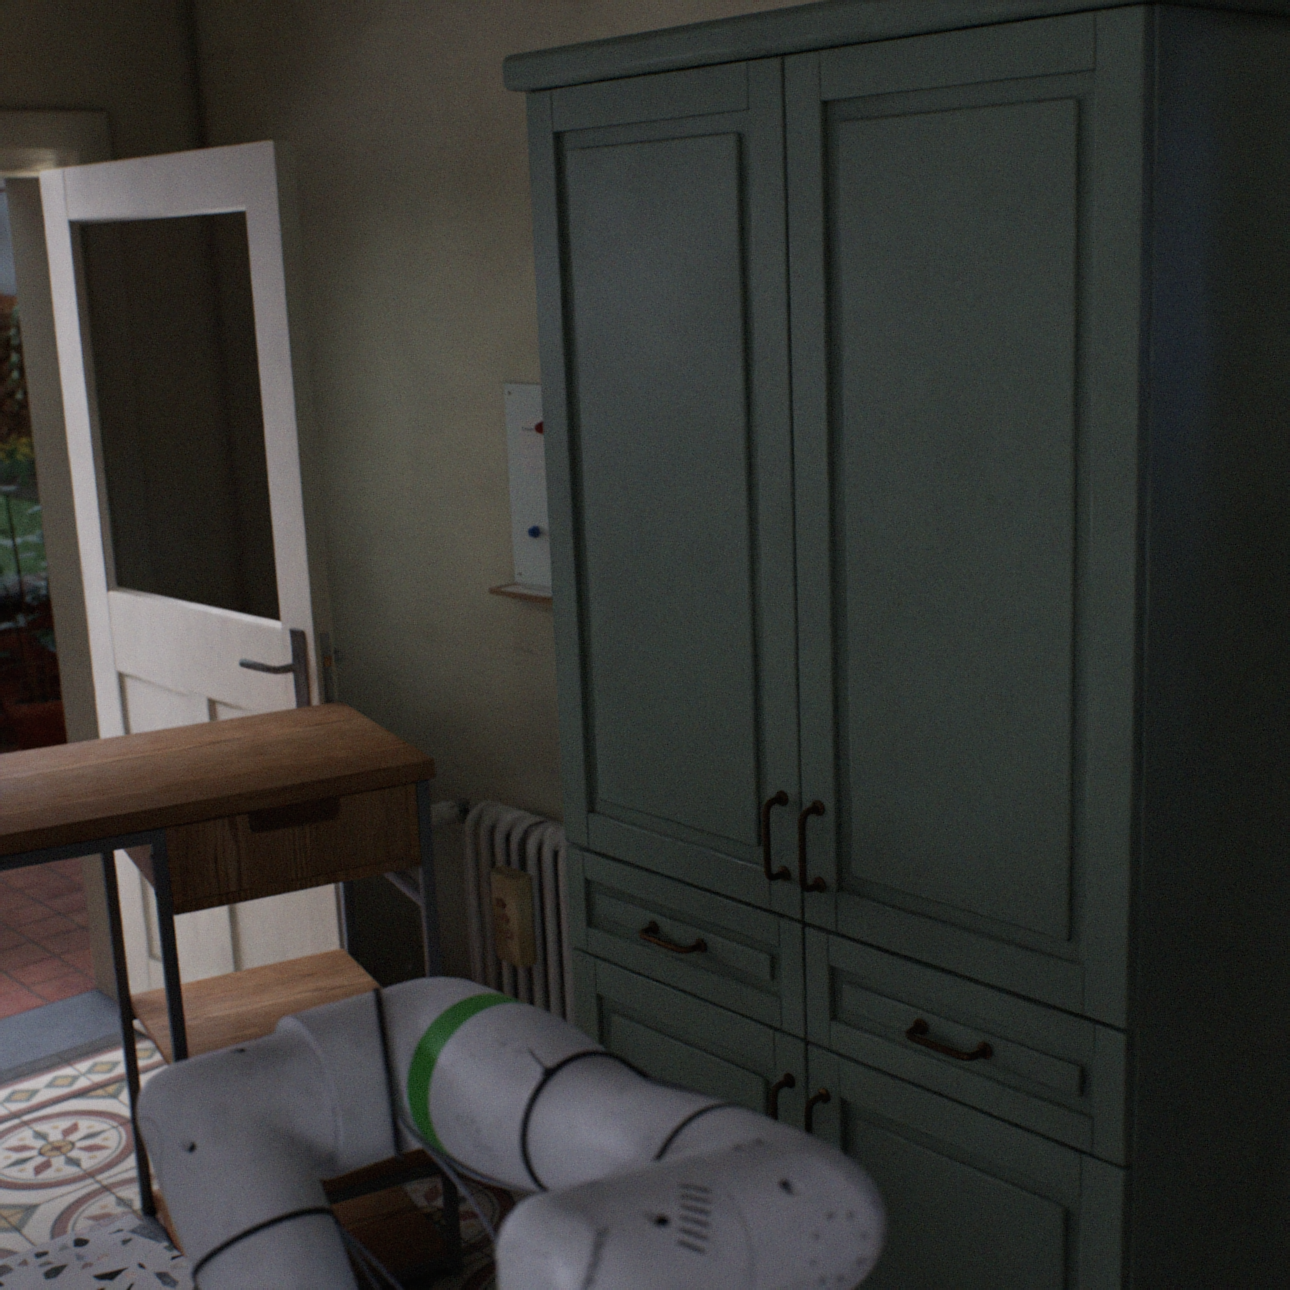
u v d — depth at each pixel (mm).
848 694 2263
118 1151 3805
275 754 3158
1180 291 1887
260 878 2977
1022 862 2090
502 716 3730
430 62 3524
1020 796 2075
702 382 2348
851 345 2146
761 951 2466
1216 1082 2170
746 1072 2528
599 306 2473
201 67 4175
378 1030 1331
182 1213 1241
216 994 3410
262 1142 1255
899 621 2167
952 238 2008
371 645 4061
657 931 2612
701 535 2401
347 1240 1288
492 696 3744
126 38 4070
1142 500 1894
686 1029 2605
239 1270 1208
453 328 3621
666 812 2557
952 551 2087
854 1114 2389
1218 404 1966
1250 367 2001
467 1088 1249
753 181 2214
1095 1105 2069
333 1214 1266
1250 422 2017
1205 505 1976
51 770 3115
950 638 2112
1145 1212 2098
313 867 3018
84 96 4023
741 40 2157
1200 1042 2130
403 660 3973
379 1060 1316
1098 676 1962
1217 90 1883
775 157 2180
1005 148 1934
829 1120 2411
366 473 3952
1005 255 1959
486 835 3591
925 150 2014
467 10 3411
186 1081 1272
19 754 3226
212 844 2928
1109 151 1838
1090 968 2040
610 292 2451
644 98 2332
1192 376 1924
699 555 2411
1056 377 1938
